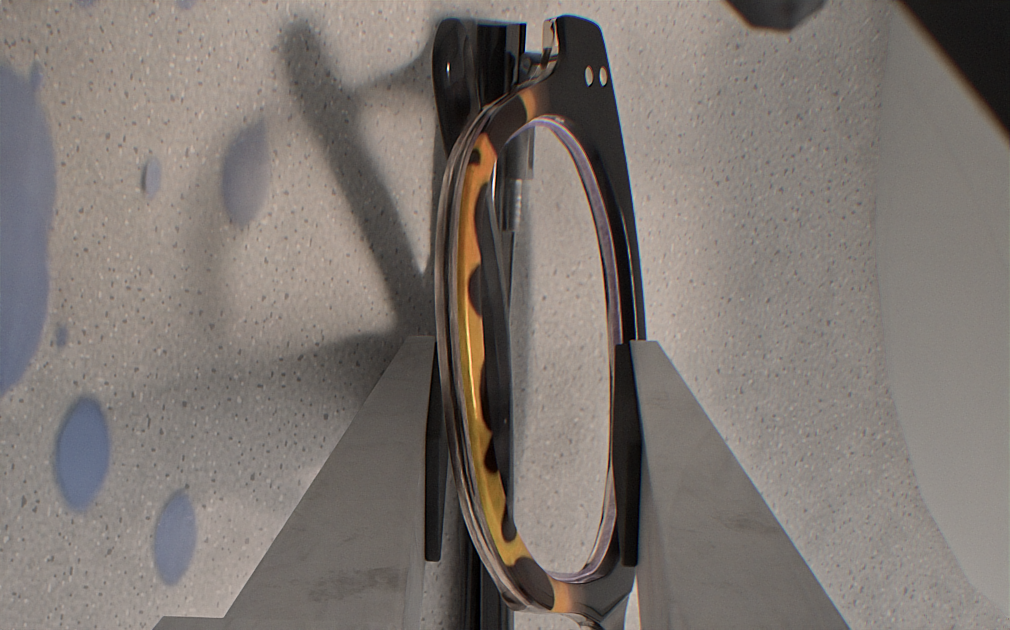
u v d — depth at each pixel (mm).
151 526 284
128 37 270
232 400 287
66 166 269
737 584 218
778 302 331
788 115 326
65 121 268
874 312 341
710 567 222
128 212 275
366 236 292
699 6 314
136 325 278
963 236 319
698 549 226
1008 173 308
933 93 323
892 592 354
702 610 213
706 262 322
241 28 278
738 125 321
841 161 332
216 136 279
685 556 225
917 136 327
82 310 274
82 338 274
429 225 297
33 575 277
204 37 276
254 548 292
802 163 329
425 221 297
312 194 287
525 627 317
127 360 278
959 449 334
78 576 280
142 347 279
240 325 285
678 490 241
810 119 328
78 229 272
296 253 288
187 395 283
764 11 77
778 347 332
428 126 294
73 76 268
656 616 231
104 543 281
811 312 335
